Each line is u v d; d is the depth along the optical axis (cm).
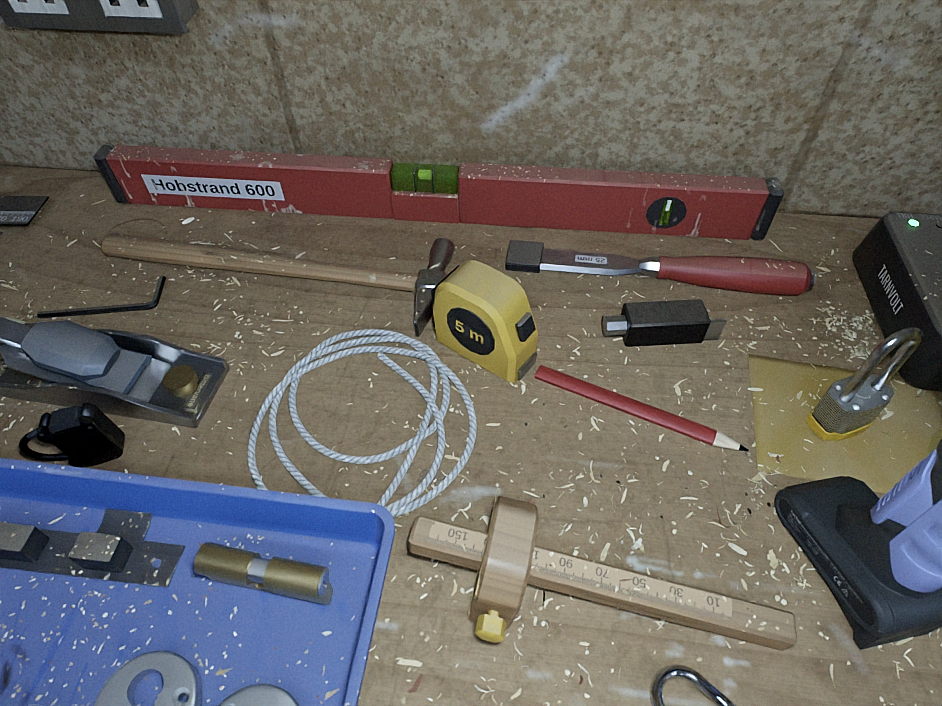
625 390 45.0
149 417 43.4
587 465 41.1
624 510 39.0
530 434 42.7
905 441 41.9
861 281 51.8
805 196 56.3
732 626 32.7
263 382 45.9
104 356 43.4
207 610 35.2
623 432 42.7
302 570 33.2
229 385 45.8
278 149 59.2
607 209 54.2
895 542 30.4
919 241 47.0
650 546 37.5
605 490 39.9
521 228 56.8
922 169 53.1
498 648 34.0
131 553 37.1
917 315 43.6
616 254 52.7
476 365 46.6
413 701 32.4
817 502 36.2
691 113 51.7
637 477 40.5
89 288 52.5
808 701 32.2
